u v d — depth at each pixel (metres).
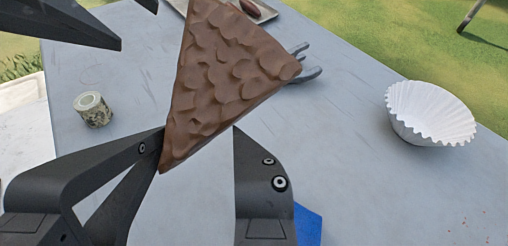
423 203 0.356
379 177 0.383
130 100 0.484
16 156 0.479
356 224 0.335
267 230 0.066
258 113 0.468
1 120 0.539
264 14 0.734
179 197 0.355
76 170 0.078
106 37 0.118
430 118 0.449
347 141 0.428
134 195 0.109
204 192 0.361
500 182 0.381
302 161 0.399
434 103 0.443
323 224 0.334
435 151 0.417
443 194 0.366
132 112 0.463
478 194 0.367
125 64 0.561
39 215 0.070
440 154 0.413
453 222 0.339
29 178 0.072
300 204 0.326
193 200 0.352
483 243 0.322
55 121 0.445
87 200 0.349
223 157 0.401
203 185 0.368
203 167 0.388
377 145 0.423
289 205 0.069
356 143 0.425
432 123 0.445
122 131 0.433
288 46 0.624
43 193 0.070
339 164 0.397
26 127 0.527
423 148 0.421
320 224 0.308
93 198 0.352
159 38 0.637
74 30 0.115
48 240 0.066
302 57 0.551
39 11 0.103
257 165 0.083
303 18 0.725
